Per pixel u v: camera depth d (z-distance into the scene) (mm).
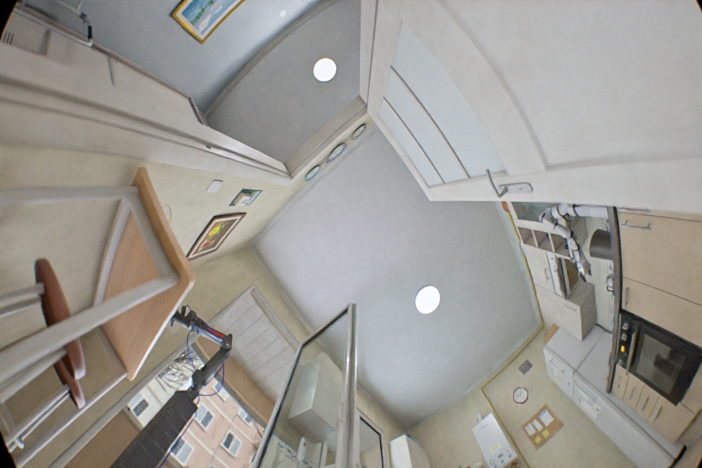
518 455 1438
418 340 2696
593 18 117
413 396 2861
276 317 2205
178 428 434
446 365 2772
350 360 1306
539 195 534
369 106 1510
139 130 329
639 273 442
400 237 2489
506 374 2508
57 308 126
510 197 704
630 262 494
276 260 2539
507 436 1748
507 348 2755
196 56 1439
